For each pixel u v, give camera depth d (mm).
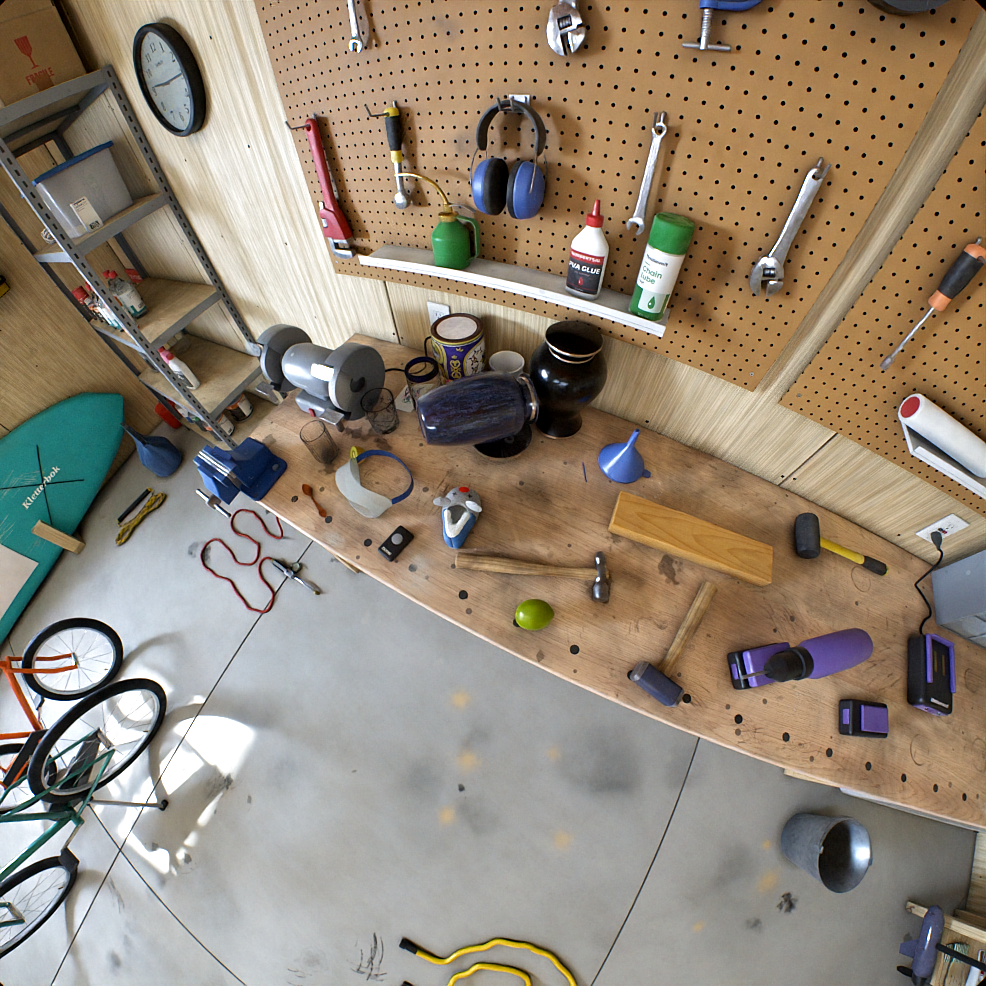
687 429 819
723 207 407
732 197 389
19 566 1355
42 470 1413
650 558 707
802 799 1013
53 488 1496
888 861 782
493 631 646
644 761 1185
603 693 581
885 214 294
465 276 639
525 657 620
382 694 1355
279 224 850
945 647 493
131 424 2015
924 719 464
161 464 1843
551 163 472
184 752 1172
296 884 939
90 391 1660
